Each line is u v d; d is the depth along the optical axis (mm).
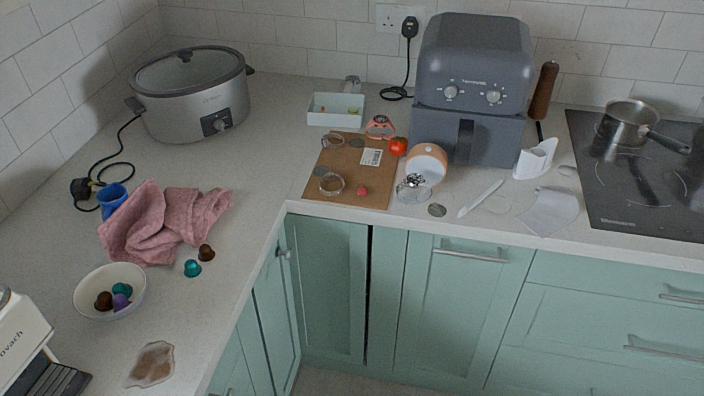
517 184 1202
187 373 825
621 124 1290
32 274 985
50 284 966
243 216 1114
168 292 952
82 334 881
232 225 1092
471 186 1196
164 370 828
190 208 1063
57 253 1028
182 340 872
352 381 1771
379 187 1186
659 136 1217
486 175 1229
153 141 1337
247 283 976
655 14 1280
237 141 1338
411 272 1267
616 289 1152
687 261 1027
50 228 1083
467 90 1101
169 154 1292
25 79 1107
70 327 892
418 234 1169
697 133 1328
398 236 1188
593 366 1371
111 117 1418
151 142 1334
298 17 1493
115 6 1368
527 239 1080
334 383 1765
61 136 1238
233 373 1027
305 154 1294
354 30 1483
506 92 1085
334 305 1452
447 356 1506
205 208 1067
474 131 1161
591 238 1064
